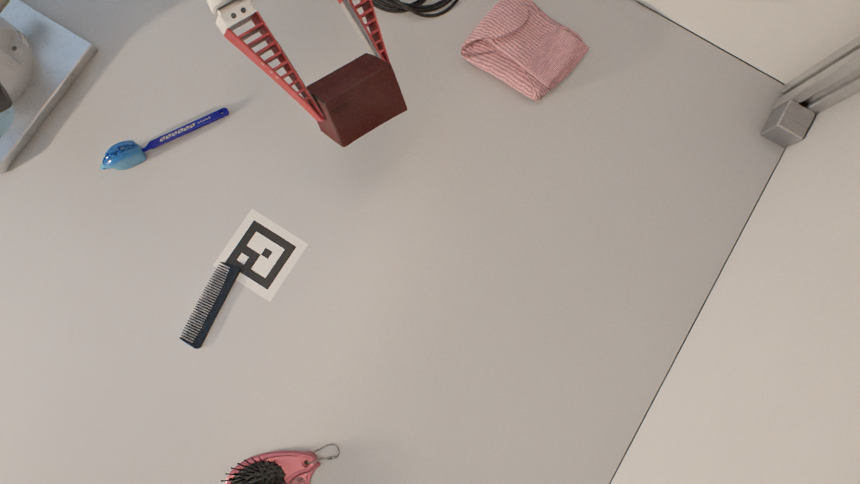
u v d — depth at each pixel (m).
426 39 0.745
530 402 0.680
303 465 0.653
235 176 0.712
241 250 0.698
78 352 0.675
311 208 0.708
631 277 0.705
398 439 0.669
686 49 0.752
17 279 0.686
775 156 0.733
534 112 0.734
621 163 0.727
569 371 0.686
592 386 0.684
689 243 0.713
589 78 0.743
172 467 0.659
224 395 0.672
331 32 0.743
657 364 0.690
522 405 0.679
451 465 0.667
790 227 0.616
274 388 0.675
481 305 0.695
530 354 0.688
